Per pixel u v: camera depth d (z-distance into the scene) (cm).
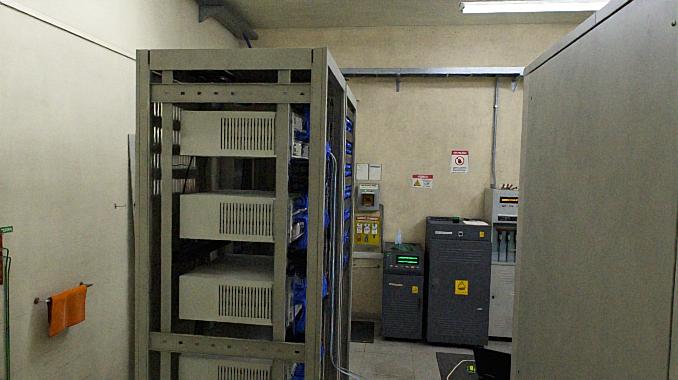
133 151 312.9
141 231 155.6
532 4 359.8
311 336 149.1
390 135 503.1
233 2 437.3
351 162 251.4
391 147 503.6
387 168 505.3
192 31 400.7
